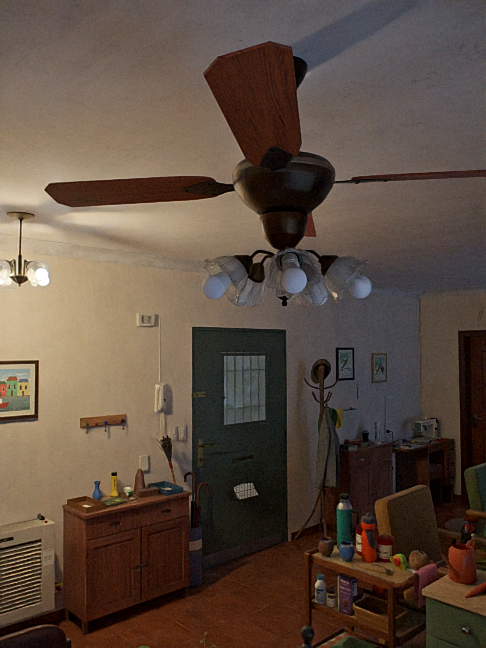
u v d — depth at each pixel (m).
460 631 2.331
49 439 3.815
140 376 4.334
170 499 4.061
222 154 2.126
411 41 1.340
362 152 2.108
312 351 5.754
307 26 1.278
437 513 6.267
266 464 5.239
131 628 3.694
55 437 3.845
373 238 3.750
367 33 1.306
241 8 1.208
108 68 1.465
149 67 1.463
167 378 4.507
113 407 4.163
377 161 2.210
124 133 1.911
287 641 3.520
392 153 2.119
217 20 1.253
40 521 3.667
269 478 5.248
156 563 3.977
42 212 2.995
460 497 6.758
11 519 3.615
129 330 4.284
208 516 4.734
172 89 1.589
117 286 4.228
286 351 5.485
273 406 5.335
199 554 4.373
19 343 3.702
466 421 6.759
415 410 7.095
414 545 3.565
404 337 6.983
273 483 5.286
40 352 3.798
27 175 2.359
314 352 5.776
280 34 1.311
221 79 0.866
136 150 2.076
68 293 3.955
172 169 2.299
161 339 4.483
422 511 3.724
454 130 1.893
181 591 4.272
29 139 1.955
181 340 4.618
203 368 4.770
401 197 2.736
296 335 5.595
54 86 1.562
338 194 2.682
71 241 3.798
